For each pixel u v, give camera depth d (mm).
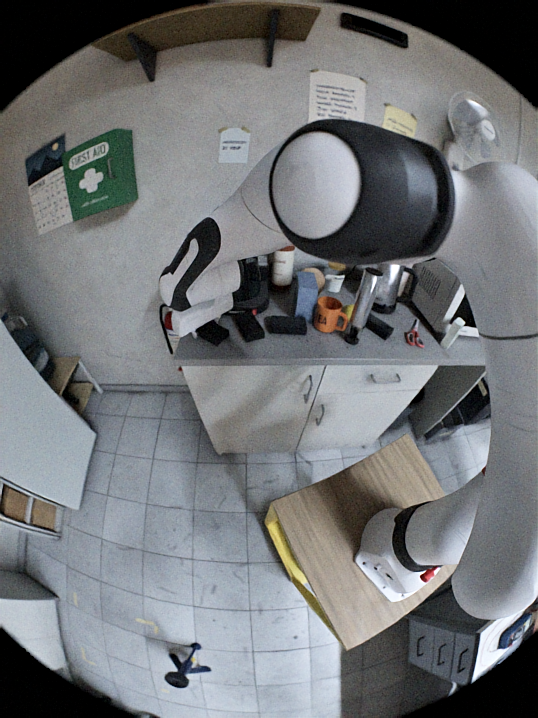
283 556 852
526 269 56
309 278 697
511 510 73
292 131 506
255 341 679
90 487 1060
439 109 290
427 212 77
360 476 445
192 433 1412
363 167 71
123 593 657
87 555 752
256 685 330
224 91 355
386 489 421
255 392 800
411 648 341
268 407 879
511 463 87
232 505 1131
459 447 1343
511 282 68
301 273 718
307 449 1256
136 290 980
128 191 560
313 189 90
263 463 1313
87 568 692
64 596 474
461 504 183
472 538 100
